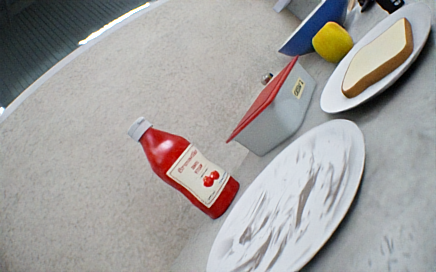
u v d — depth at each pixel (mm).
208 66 672
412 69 194
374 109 222
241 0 874
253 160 498
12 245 315
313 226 173
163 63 617
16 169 375
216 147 587
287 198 246
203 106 616
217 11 787
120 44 586
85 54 534
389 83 188
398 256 95
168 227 472
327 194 189
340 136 222
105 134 490
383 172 154
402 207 116
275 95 377
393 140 165
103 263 390
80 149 455
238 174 519
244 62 736
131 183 476
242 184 442
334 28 413
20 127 406
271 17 906
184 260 385
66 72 497
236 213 306
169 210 487
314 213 186
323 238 136
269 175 314
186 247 434
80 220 404
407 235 99
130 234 436
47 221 371
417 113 154
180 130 566
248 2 888
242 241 254
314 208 191
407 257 89
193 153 423
